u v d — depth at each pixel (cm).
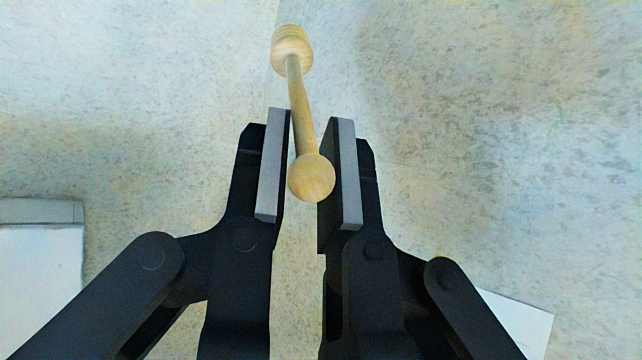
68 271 28.2
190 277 6.1
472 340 6.0
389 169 35.6
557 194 22.4
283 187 7.3
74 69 37.4
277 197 7.1
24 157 35.0
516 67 25.4
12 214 28.3
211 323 5.2
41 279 26.7
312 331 43.2
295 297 46.7
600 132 20.5
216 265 5.9
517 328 23.5
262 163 7.6
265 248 6.3
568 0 22.4
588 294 20.3
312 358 42.7
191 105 49.5
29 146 35.2
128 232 45.2
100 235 42.4
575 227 21.3
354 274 6.4
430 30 32.4
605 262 19.7
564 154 22.2
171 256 5.8
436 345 7.7
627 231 19.0
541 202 23.3
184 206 51.1
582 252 20.8
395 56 35.9
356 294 6.1
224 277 5.8
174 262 5.7
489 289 25.9
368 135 38.4
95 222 41.8
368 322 5.8
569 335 20.9
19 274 25.5
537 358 22.1
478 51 28.2
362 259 6.6
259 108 58.3
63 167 38.1
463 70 29.3
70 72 37.1
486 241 26.6
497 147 26.5
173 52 46.1
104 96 40.5
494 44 27.0
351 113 40.8
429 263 6.9
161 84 45.7
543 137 23.5
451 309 6.3
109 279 5.2
